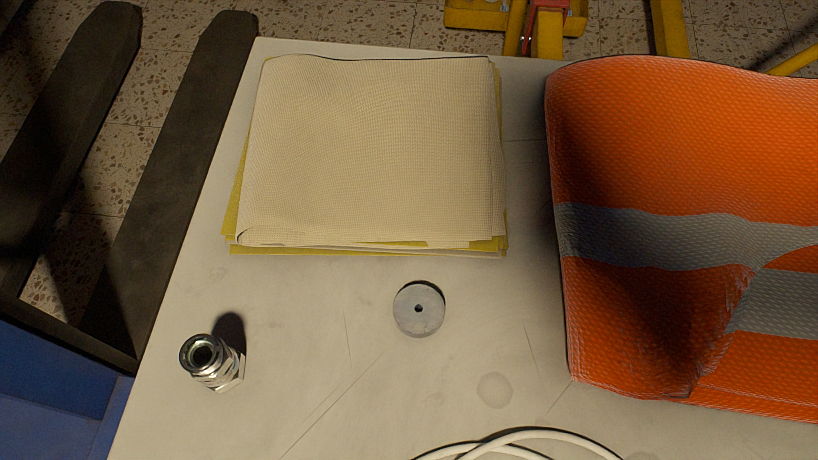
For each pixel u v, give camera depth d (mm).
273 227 425
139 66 1643
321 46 545
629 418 377
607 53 1653
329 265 433
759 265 398
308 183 434
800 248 424
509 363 395
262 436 373
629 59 442
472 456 357
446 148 457
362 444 370
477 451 358
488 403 382
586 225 384
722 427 373
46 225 1340
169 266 1234
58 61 1534
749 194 430
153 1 1777
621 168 407
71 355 888
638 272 372
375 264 433
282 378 391
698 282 372
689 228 400
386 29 1709
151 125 1537
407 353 399
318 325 410
